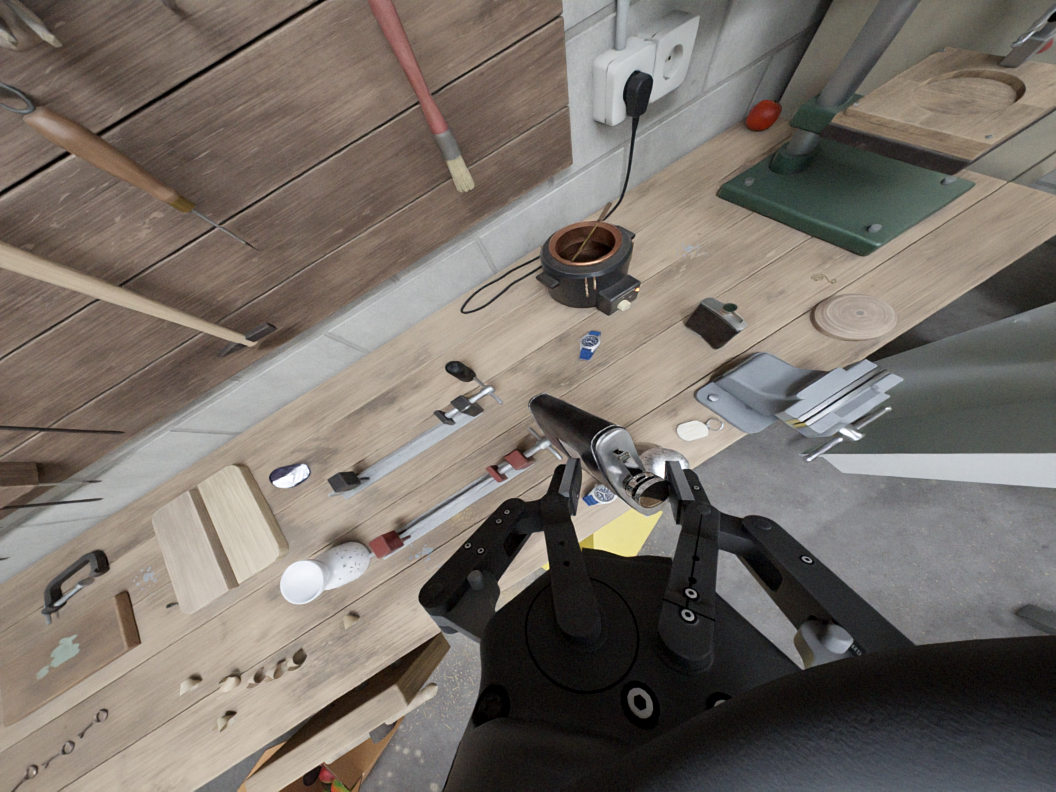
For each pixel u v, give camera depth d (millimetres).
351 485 523
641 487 138
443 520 525
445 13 300
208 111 273
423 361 647
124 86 241
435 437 579
